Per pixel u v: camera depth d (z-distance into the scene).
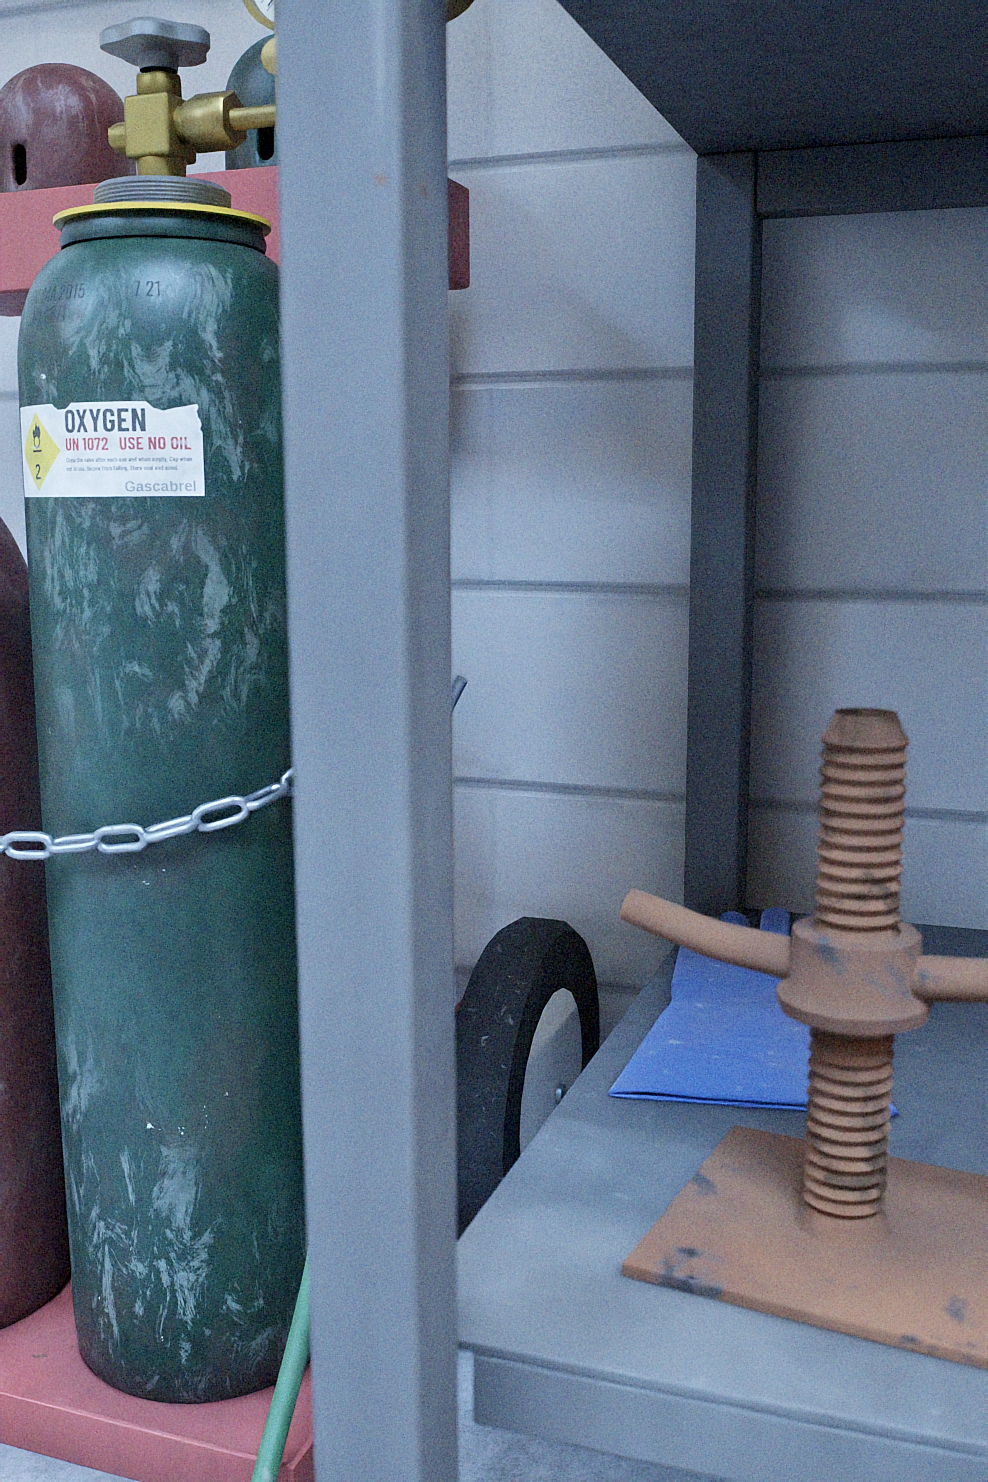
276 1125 0.850
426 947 0.452
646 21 0.679
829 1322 0.517
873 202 0.919
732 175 0.943
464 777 1.154
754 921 1.016
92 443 0.762
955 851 1.032
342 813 0.440
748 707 1.021
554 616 1.107
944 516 0.998
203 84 1.136
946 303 0.975
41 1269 0.954
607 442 1.071
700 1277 0.543
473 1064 0.920
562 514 1.092
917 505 1.003
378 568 0.422
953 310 0.974
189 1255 0.838
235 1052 0.827
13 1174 0.926
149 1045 0.816
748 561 0.989
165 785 0.791
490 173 1.068
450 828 0.467
